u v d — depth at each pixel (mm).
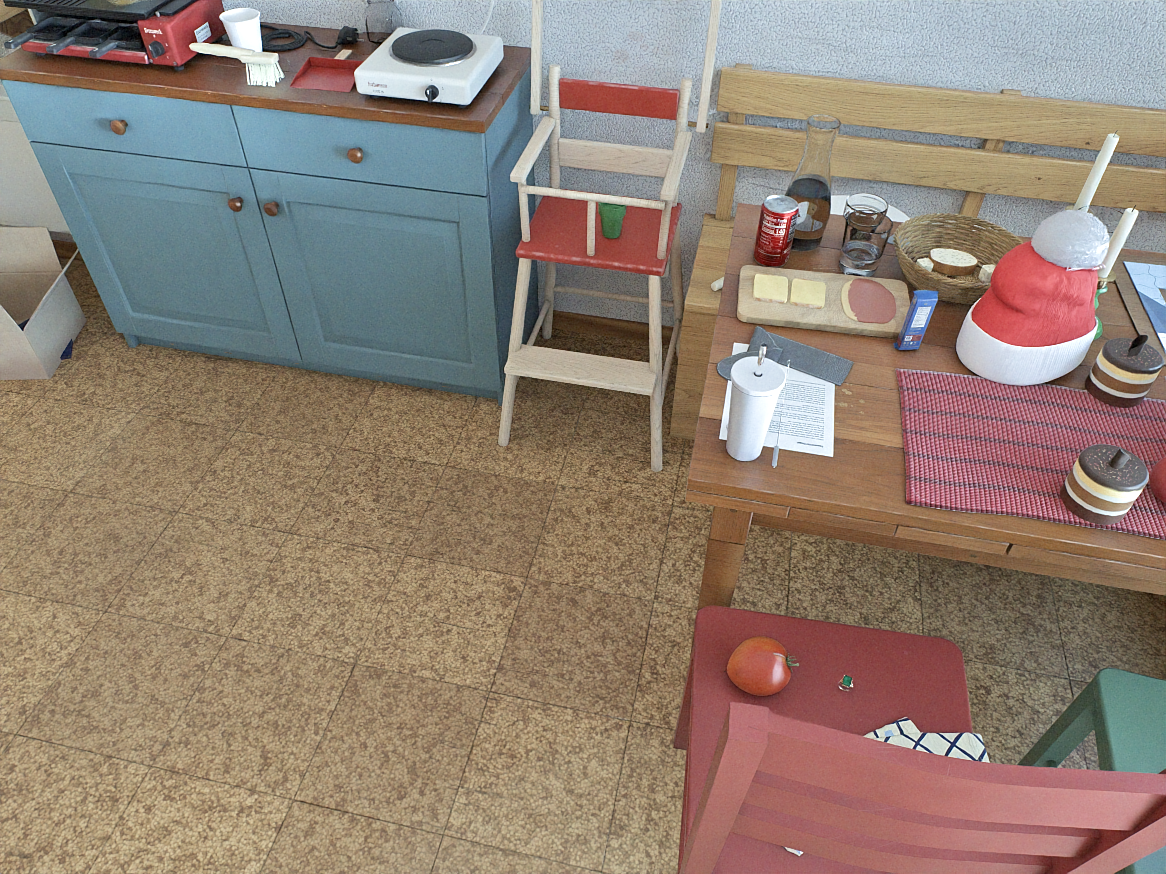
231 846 1601
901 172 2093
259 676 1848
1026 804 756
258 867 1576
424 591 2008
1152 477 1211
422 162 1948
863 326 1481
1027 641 1930
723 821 939
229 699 1810
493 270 2127
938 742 1272
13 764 1706
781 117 2065
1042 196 2060
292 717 1783
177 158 2085
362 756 1726
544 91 2199
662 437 2377
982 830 836
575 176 2344
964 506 1211
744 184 2255
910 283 1602
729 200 2262
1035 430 1324
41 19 2068
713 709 1313
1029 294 1306
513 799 1668
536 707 1805
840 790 801
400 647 1902
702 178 2269
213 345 2510
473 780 1694
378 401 2468
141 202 2203
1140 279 1608
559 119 2096
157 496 2205
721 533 1383
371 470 2277
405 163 1959
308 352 2446
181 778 1690
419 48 1912
